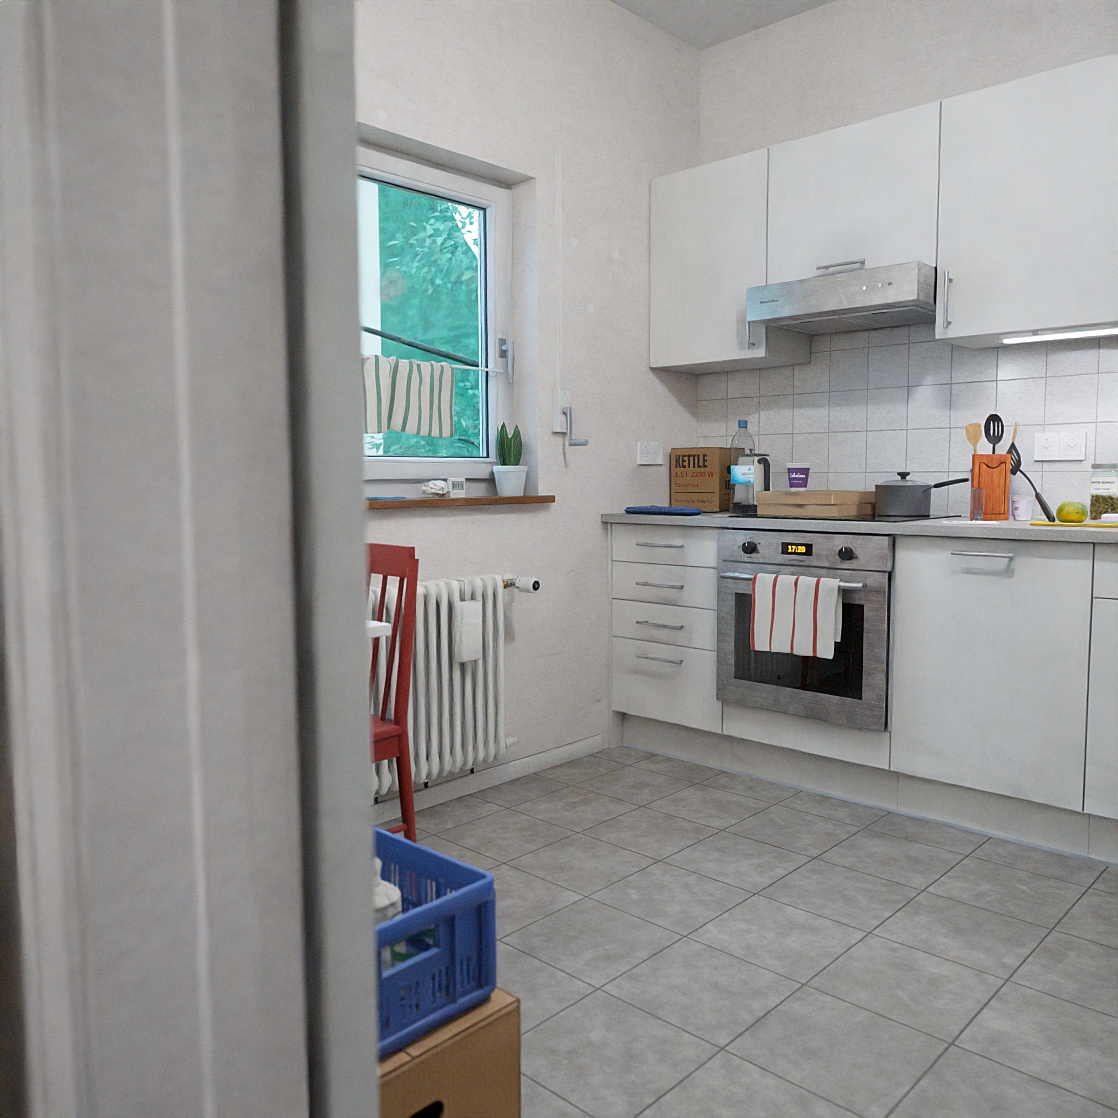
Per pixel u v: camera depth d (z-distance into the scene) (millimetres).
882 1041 1759
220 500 542
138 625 523
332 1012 637
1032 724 2583
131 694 523
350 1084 650
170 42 512
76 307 491
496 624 3024
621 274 3564
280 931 598
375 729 2227
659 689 3459
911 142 2957
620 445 3613
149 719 531
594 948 2108
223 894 556
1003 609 2616
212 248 530
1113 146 2583
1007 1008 1865
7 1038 635
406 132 2818
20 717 528
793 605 2947
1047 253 2712
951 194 2884
